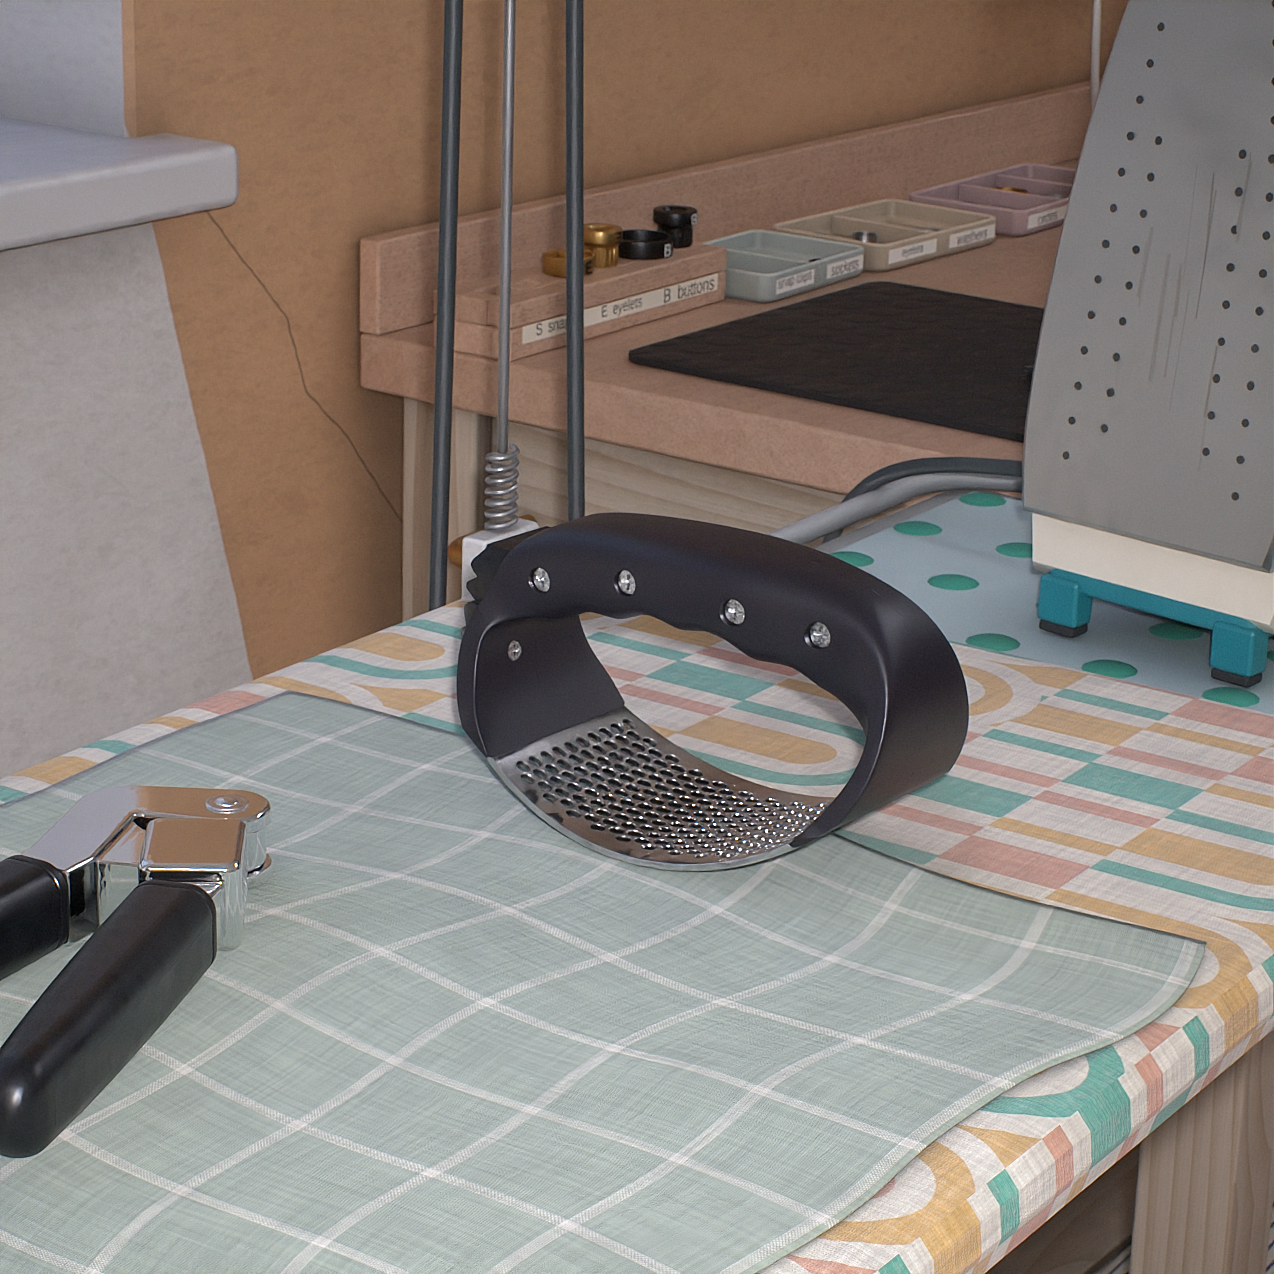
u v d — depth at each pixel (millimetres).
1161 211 1129
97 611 1542
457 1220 727
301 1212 728
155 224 1518
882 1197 746
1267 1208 1511
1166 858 950
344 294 1641
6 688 1503
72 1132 762
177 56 1506
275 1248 712
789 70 1931
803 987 852
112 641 1555
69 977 783
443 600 1226
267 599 1643
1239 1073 1454
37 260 1461
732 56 1879
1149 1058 827
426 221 1682
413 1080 793
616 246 1682
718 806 969
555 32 1737
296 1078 792
